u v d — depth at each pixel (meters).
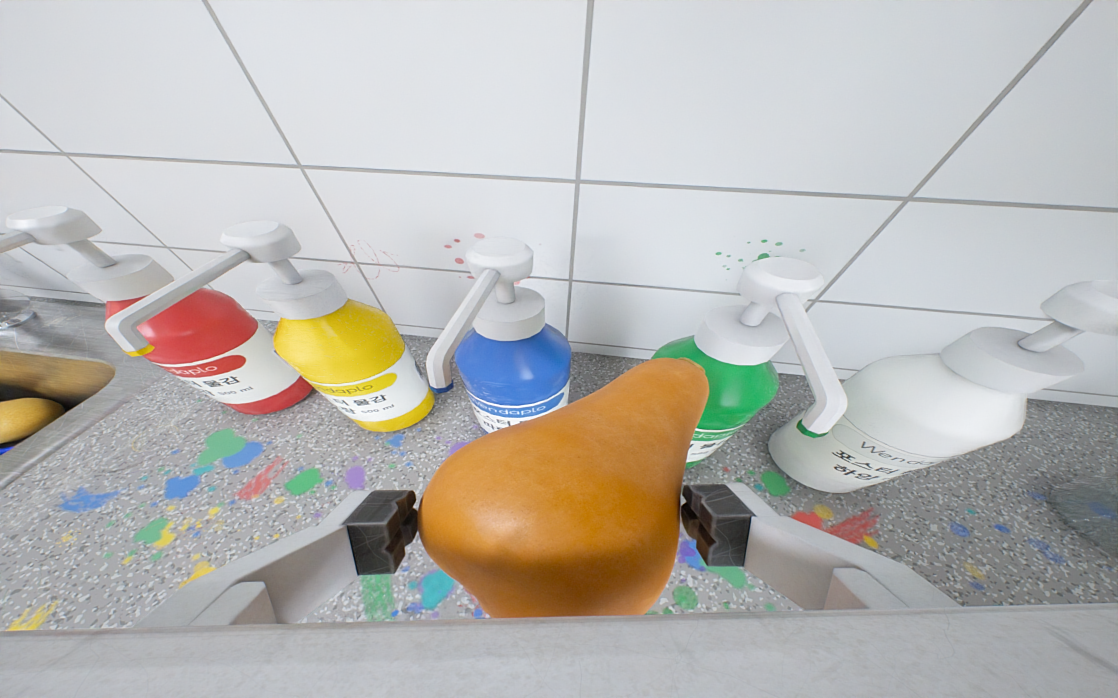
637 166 0.230
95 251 0.215
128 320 0.138
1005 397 0.180
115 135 0.266
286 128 0.242
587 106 0.206
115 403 0.346
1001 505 0.281
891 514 0.275
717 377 0.196
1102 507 0.280
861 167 0.211
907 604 0.055
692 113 0.201
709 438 0.235
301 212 0.301
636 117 0.207
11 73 0.238
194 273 0.159
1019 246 0.237
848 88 0.182
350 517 0.081
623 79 0.193
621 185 0.241
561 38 0.182
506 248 0.167
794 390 0.369
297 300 0.202
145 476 0.293
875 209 0.230
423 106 0.218
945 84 0.176
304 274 0.219
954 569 0.247
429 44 0.192
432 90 0.211
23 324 0.439
